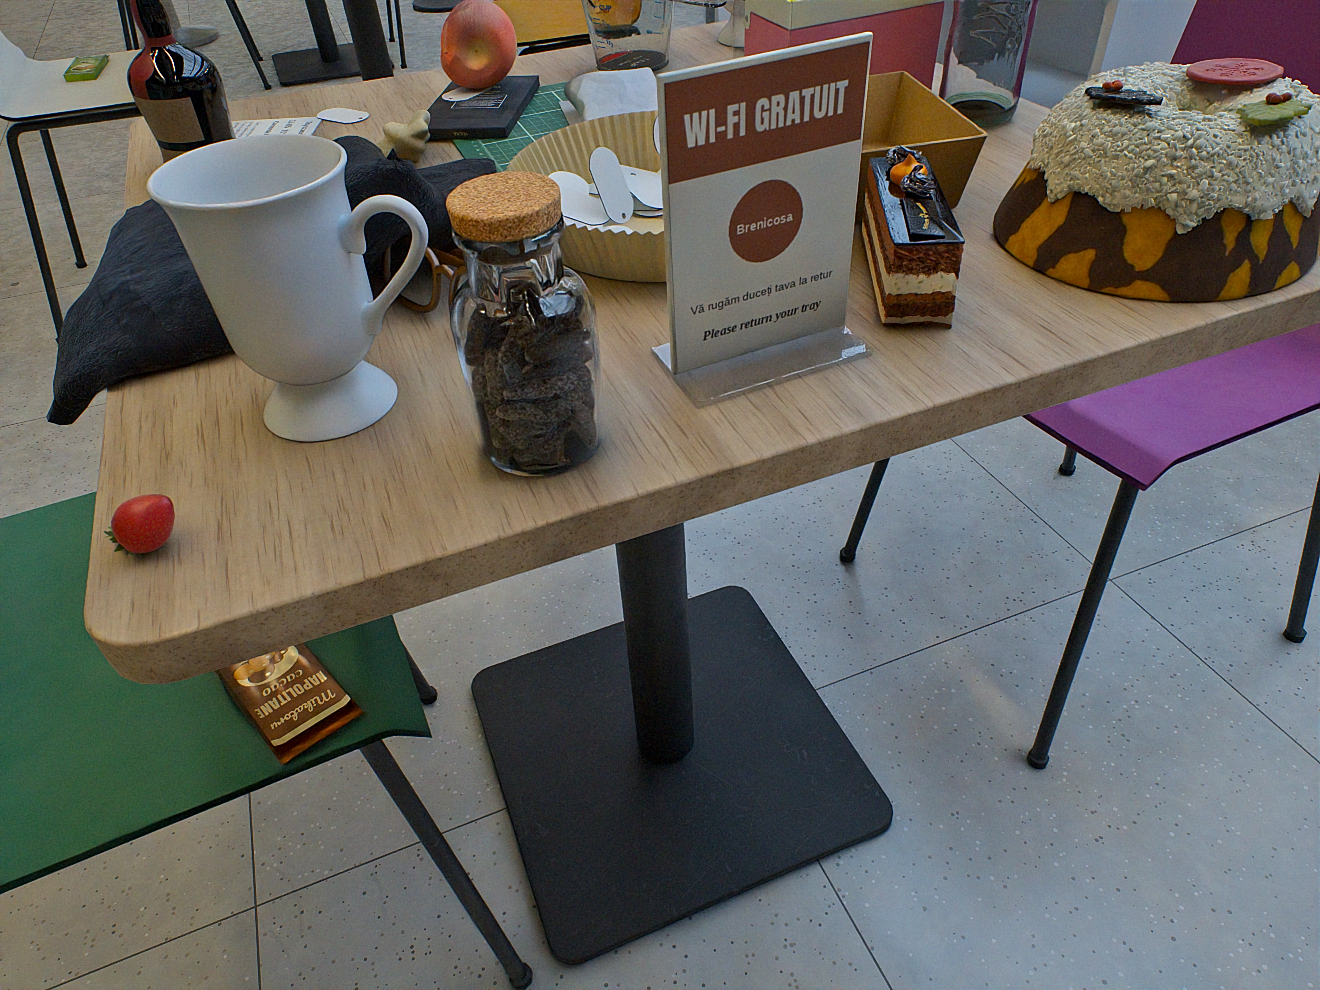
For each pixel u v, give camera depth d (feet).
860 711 3.923
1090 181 1.665
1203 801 3.543
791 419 1.466
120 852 3.632
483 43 2.614
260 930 3.362
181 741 2.205
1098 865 3.373
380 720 2.192
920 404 1.478
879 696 3.977
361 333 1.435
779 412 1.483
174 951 3.328
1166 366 1.643
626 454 1.421
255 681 2.268
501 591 4.580
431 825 2.600
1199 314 1.633
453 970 3.213
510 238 1.164
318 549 1.294
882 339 1.633
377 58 6.868
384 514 1.344
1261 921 3.206
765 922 3.274
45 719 2.301
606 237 1.746
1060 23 8.753
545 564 1.358
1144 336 1.590
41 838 2.025
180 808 2.046
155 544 1.273
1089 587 3.227
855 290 1.773
